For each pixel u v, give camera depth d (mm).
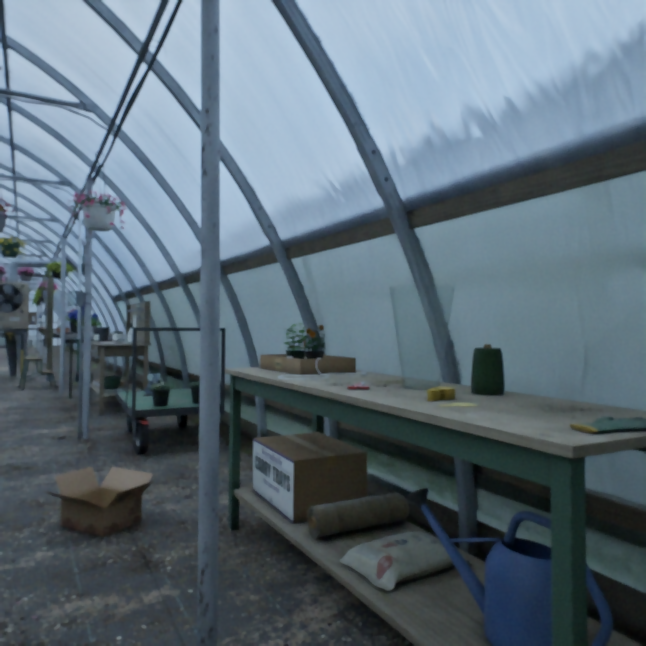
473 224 2005
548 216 1734
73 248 9418
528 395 1743
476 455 1255
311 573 2241
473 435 1263
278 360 2584
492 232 1949
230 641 1762
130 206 5225
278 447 2483
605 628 1242
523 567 1342
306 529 2182
